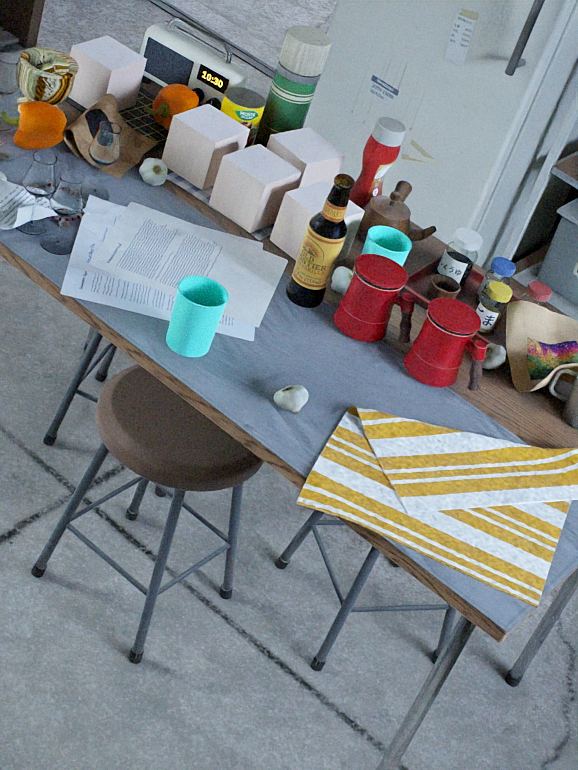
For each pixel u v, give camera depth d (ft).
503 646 9.040
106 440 7.462
